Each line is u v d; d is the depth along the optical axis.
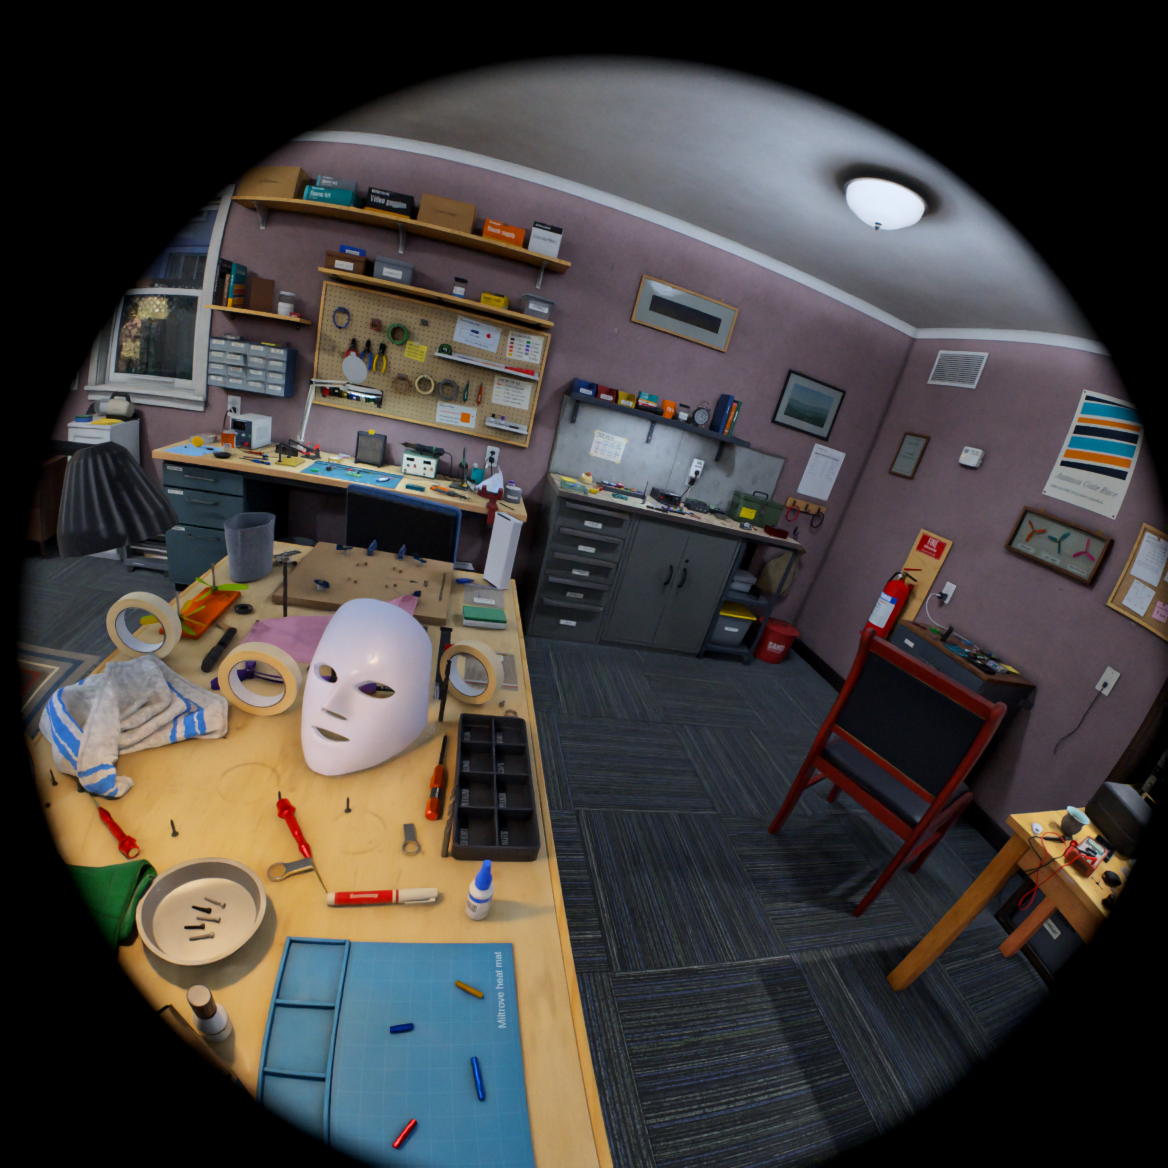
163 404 2.455
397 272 2.314
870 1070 1.197
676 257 2.668
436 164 2.234
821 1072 1.181
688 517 2.901
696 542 2.965
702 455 3.237
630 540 2.877
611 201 2.459
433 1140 0.325
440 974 0.453
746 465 3.326
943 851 2.154
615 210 2.500
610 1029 1.195
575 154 2.033
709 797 2.128
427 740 0.750
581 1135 0.359
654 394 3.010
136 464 0.279
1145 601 1.731
